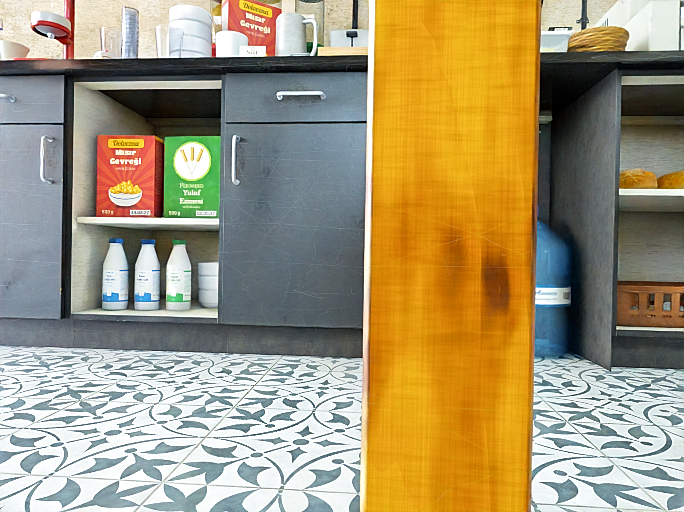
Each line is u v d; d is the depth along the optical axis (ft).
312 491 2.138
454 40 0.612
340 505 2.023
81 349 5.054
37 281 4.906
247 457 2.478
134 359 4.639
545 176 6.173
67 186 4.943
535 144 0.609
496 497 0.610
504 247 0.608
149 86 5.025
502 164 0.608
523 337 0.607
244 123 4.779
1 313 4.938
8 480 2.188
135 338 5.047
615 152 4.467
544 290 4.912
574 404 3.469
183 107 5.944
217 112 6.132
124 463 2.383
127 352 4.948
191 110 6.065
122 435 2.741
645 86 4.932
